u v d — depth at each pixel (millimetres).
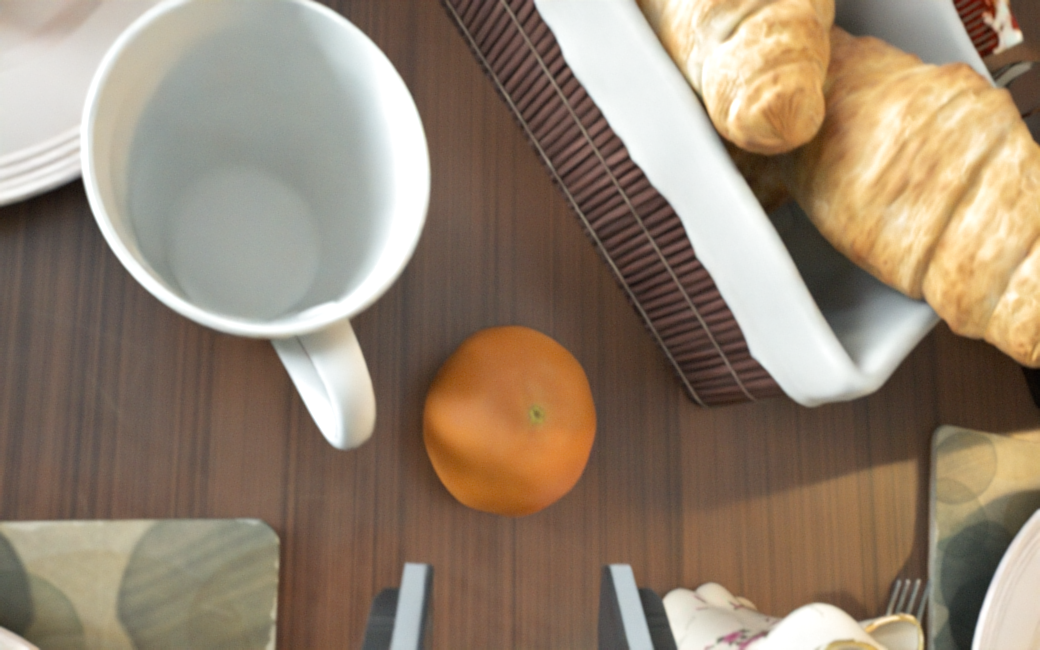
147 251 262
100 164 210
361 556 315
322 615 307
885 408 426
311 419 314
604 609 207
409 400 330
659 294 351
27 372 280
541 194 364
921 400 436
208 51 240
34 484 277
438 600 325
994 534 439
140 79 225
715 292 320
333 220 302
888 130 282
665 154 294
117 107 218
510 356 299
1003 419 458
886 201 285
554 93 329
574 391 304
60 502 279
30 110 275
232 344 306
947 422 442
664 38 287
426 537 326
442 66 352
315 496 311
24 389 279
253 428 306
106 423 287
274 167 306
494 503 299
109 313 292
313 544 309
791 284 285
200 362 301
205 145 285
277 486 307
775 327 301
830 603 398
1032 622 421
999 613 410
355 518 316
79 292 289
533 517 344
